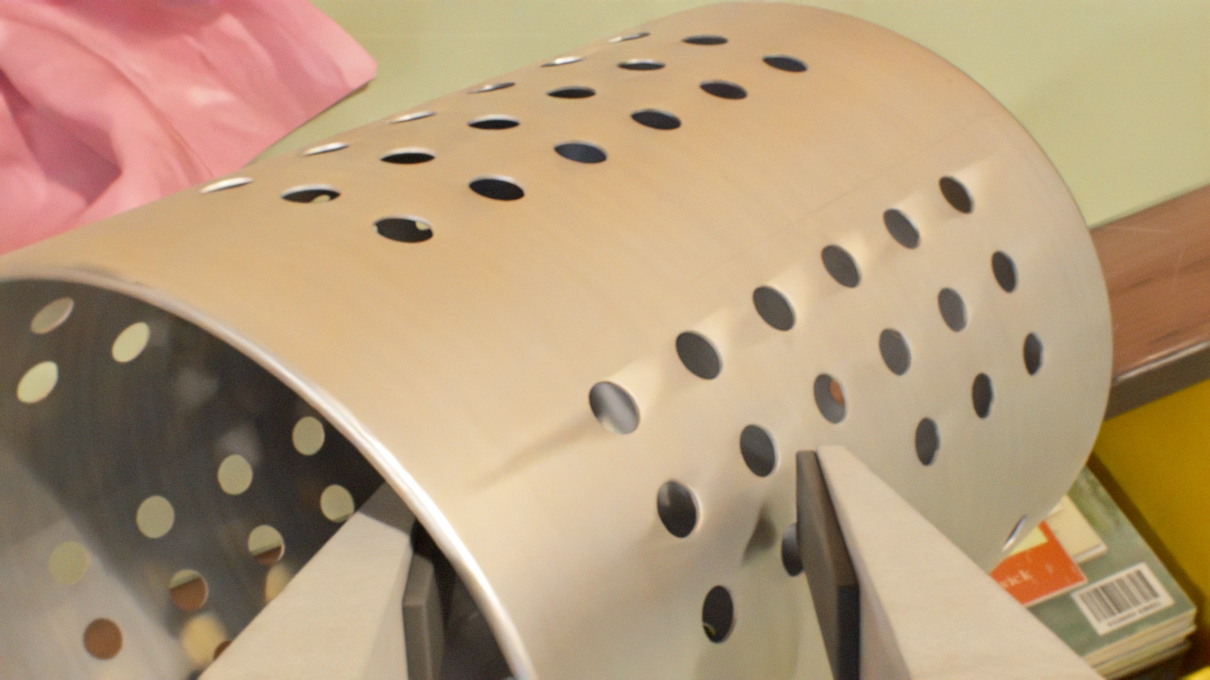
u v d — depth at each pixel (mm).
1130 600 1043
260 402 262
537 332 173
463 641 271
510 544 157
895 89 236
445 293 172
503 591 155
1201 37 466
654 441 174
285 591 146
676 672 170
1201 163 442
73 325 223
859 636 152
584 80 222
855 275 274
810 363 194
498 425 163
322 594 145
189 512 252
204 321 161
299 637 136
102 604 240
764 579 181
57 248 175
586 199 192
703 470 177
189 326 244
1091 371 245
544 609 157
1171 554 1082
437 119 209
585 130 206
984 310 222
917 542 152
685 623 171
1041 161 244
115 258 169
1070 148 450
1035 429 232
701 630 173
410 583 154
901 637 132
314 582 148
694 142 209
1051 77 465
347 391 157
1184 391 989
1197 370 422
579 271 182
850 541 156
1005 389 223
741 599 178
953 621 134
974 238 225
